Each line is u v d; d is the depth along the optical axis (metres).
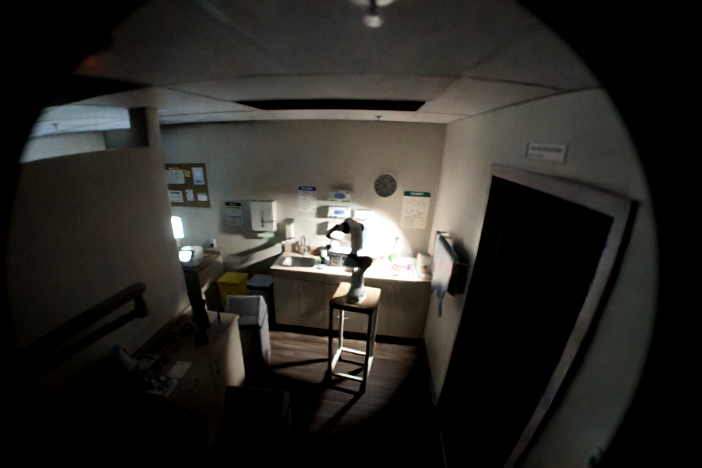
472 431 2.317
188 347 1.973
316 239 3.608
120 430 1.681
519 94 1.096
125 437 1.721
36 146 2.535
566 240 3.117
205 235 3.832
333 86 1.241
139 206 1.772
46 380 1.182
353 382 2.849
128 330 1.754
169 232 2.094
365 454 2.149
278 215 3.559
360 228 2.458
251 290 3.586
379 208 3.333
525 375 2.910
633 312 0.606
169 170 3.523
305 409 2.538
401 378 2.907
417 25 0.535
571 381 0.825
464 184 2.185
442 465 2.050
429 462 2.077
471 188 2.013
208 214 3.701
